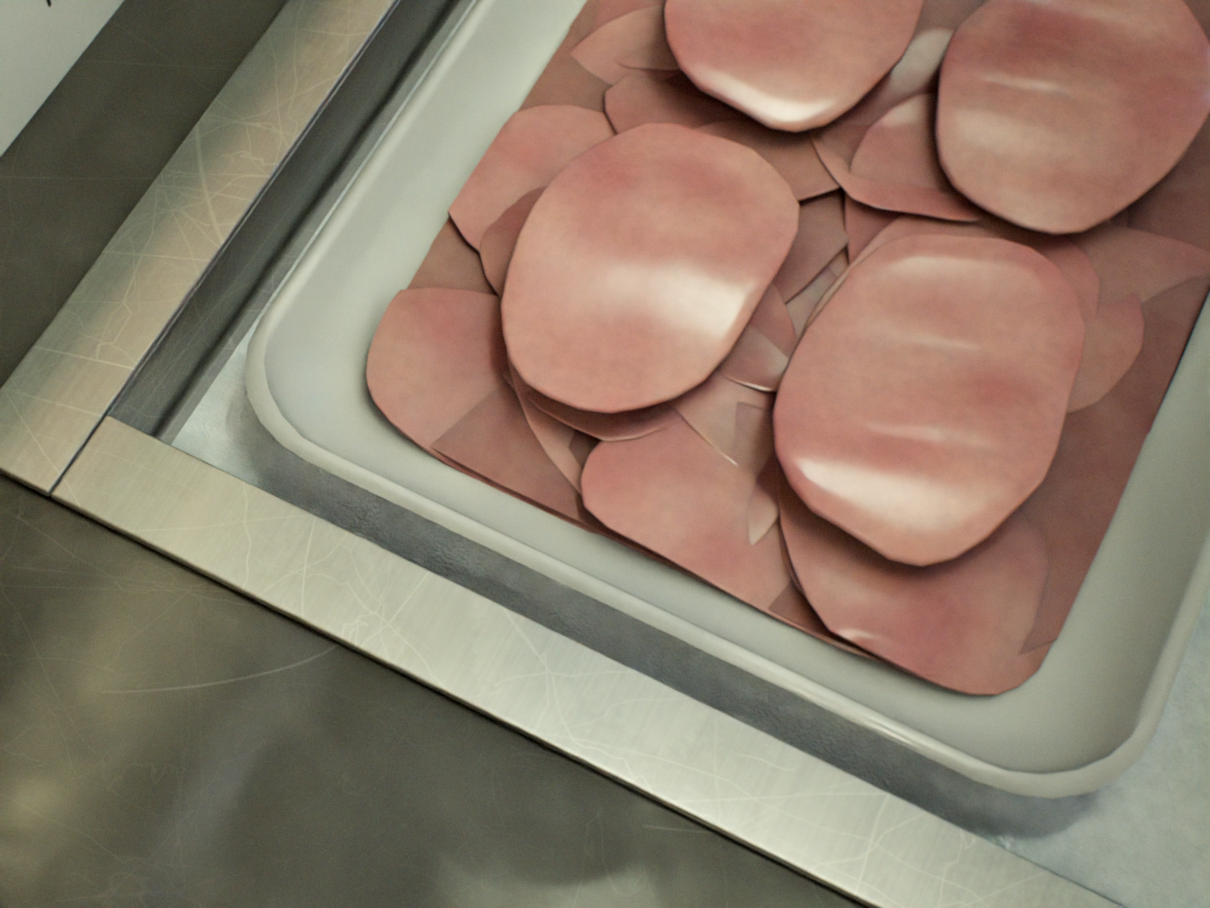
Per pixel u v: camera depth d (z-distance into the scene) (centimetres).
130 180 51.6
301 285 51.6
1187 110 53.6
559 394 49.8
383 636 45.0
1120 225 54.1
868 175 54.2
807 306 52.6
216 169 51.4
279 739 44.1
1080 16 56.1
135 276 49.8
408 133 54.1
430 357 51.8
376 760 43.9
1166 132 53.3
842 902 42.3
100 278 49.7
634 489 49.7
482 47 56.1
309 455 49.2
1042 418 49.3
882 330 51.1
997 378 50.2
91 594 45.9
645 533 49.1
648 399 49.9
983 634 48.1
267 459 51.6
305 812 43.3
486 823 43.2
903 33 55.2
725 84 54.7
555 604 49.5
